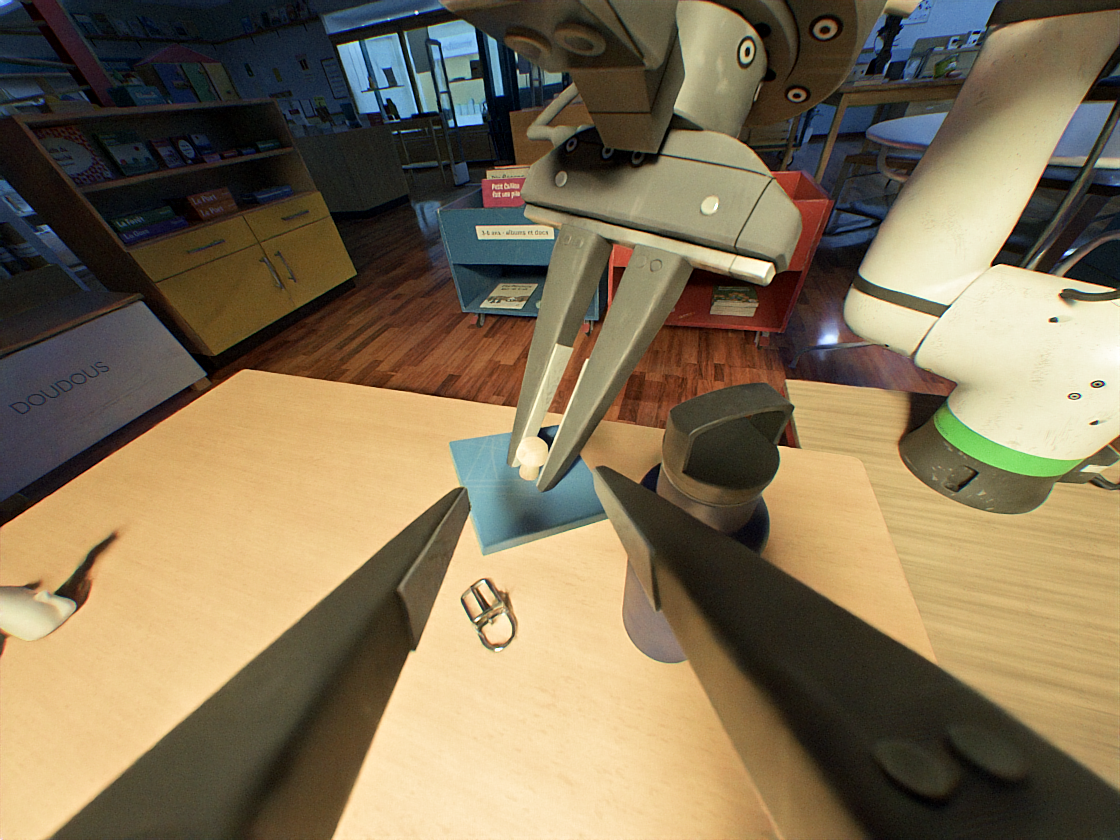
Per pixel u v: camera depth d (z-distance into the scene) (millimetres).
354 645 54
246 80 7606
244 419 616
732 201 115
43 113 1217
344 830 247
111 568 420
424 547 87
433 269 2625
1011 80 327
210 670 330
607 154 139
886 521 458
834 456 445
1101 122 710
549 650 318
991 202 371
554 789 254
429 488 467
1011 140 344
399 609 68
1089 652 340
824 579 340
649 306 137
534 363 174
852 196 3058
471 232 1502
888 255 448
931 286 431
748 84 118
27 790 276
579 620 334
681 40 112
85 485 531
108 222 1422
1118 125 673
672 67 106
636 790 249
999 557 413
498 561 385
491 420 555
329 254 2207
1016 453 409
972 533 436
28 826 260
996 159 354
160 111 1442
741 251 119
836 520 383
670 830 234
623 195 137
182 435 599
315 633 57
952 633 363
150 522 467
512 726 282
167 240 1496
